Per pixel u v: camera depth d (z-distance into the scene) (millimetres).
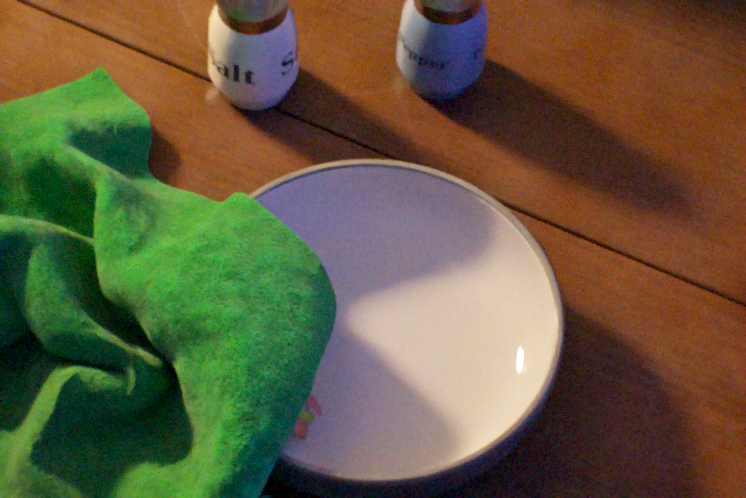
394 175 912
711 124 980
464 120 976
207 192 946
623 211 949
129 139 942
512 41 1006
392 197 921
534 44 1005
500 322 900
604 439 879
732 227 946
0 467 855
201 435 838
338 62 994
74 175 899
